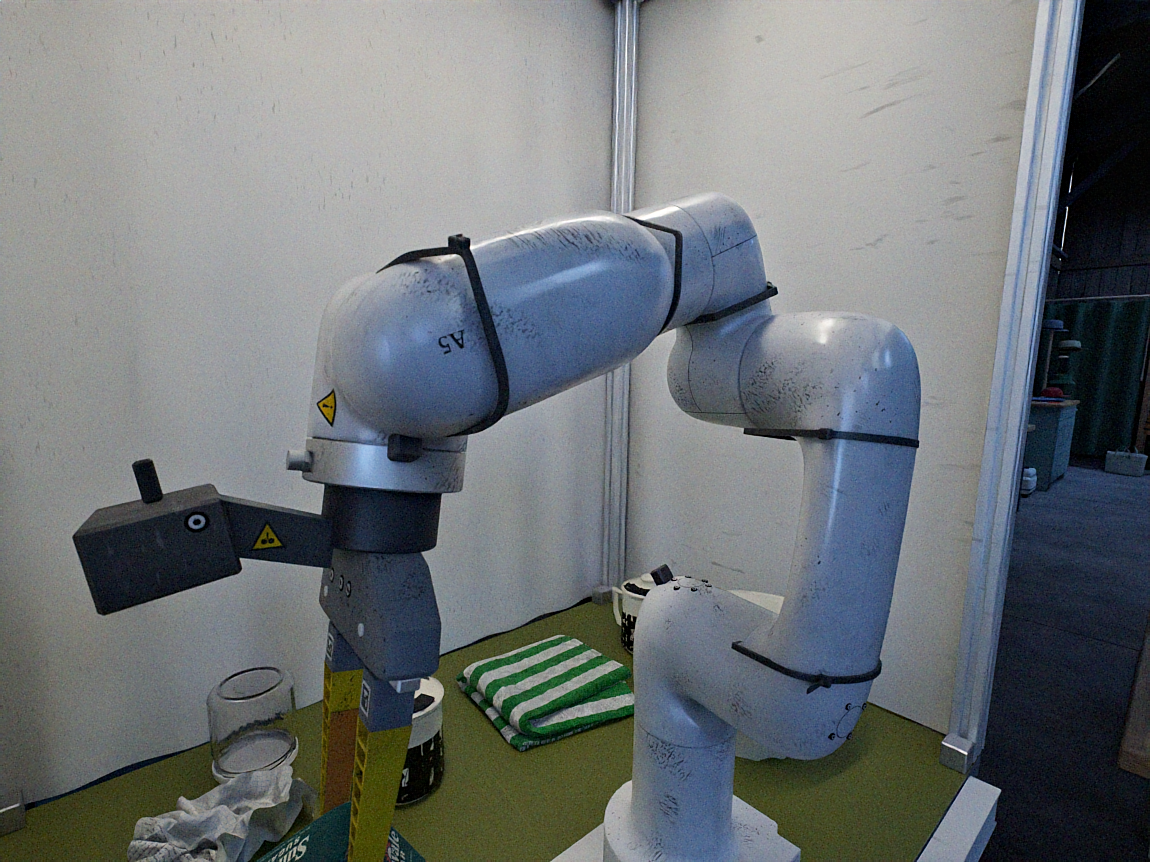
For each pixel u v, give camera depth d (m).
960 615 0.701
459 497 0.888
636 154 1.006
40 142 0.539
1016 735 1.943
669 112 0.948
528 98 0.886
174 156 0.605
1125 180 7.288
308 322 0.711
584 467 1.072
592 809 0.596
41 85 0.535
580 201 0.982
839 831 0.573
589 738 0.707
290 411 0.706
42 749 0.592
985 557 0.650
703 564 0.981
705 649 0.380
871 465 0.312
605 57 0.979
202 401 0.650
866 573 0.318
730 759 0.433
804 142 0.790
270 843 0.548
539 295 0.241
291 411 0.707
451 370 0.223
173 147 0.604
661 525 1.040
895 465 0.317
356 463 0.256
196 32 0.606
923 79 0.676
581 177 0.977
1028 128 0.582
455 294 0.224
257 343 0.675
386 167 0.754
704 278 0.352
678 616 0.409
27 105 0.531
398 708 0.255
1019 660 2.436
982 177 0.646
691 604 0.411
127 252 0.587
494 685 0.750
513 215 0.889
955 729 0.683
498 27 0.834
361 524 0.265
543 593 1.040
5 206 0.527
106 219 0.574
